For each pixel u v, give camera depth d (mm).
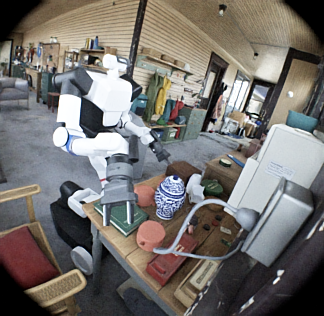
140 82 3080
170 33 3079
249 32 2978
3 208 1316
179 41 3340
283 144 419
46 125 3288
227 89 6112
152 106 3374
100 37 3195
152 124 3248
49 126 3277
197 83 4483
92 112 872
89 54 3530
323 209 150
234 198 527
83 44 3642
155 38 2892
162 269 452
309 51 2729
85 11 3435
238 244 430
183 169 1023
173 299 429
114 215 630
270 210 205
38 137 2726
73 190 1297
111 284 1044
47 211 1450
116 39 2906
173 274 479
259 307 192
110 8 2883
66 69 4363
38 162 2090
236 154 1485
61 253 1143
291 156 410
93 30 3323
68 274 504
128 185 510
